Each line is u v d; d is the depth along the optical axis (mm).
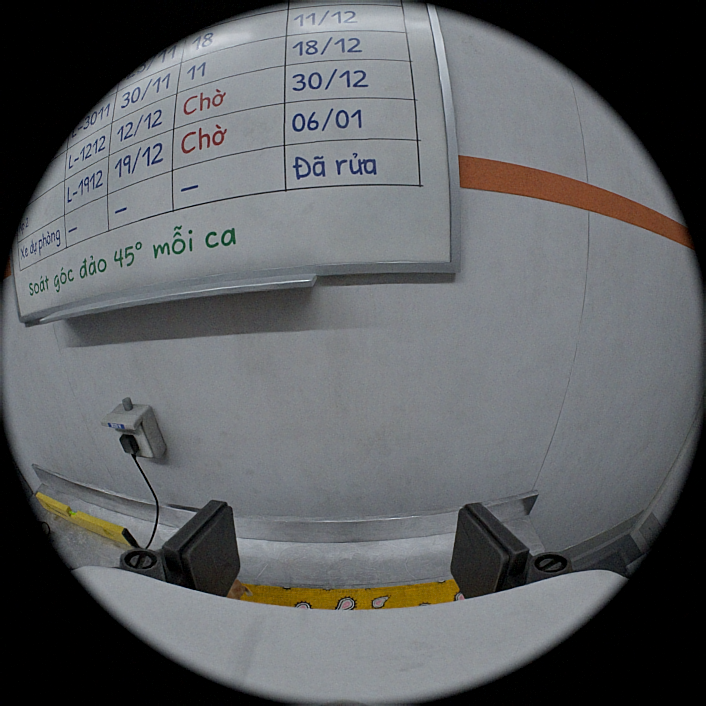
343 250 450
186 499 673
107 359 523
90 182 369
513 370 548
